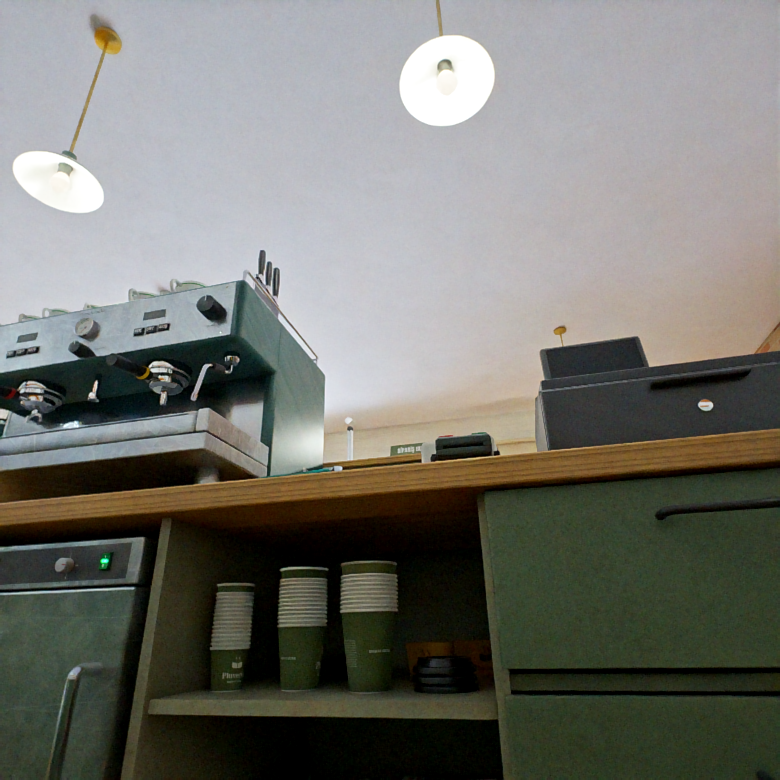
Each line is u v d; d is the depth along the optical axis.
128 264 3.286
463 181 2.732
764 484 0.609
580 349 1.064
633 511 0.632
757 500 0.569
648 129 2.468
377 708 0.645
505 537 0.658
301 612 0.805
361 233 3.075
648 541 0.615
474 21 2.009
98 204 1.802
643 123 2.437
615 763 0.539
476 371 4.783
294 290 3.577
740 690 0.562
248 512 0.791
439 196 2.824
